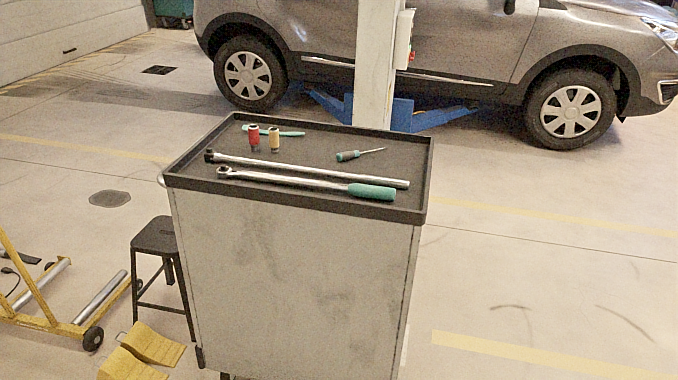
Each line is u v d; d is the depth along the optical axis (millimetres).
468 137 3780
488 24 3223
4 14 4263
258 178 1232
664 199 3059
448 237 2599
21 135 3469
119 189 2883
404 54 2578
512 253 2499
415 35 3370
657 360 1926
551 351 1943
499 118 4165
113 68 4925
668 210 2943
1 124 3619
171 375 1768
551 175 3279
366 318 1331
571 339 2003
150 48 5647
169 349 1848
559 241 2610
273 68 3733
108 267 2270
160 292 2140
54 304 2050
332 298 1318
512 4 3097
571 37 3141
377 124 2707
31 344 1863
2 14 4243
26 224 2538
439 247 2517
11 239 2422
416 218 1111
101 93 4280
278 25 3524
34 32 4607
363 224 1159
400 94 4602
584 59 3605
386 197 1171
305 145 1448
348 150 1431
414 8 3259
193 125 3755
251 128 1357
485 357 1902
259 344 1499
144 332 1836
